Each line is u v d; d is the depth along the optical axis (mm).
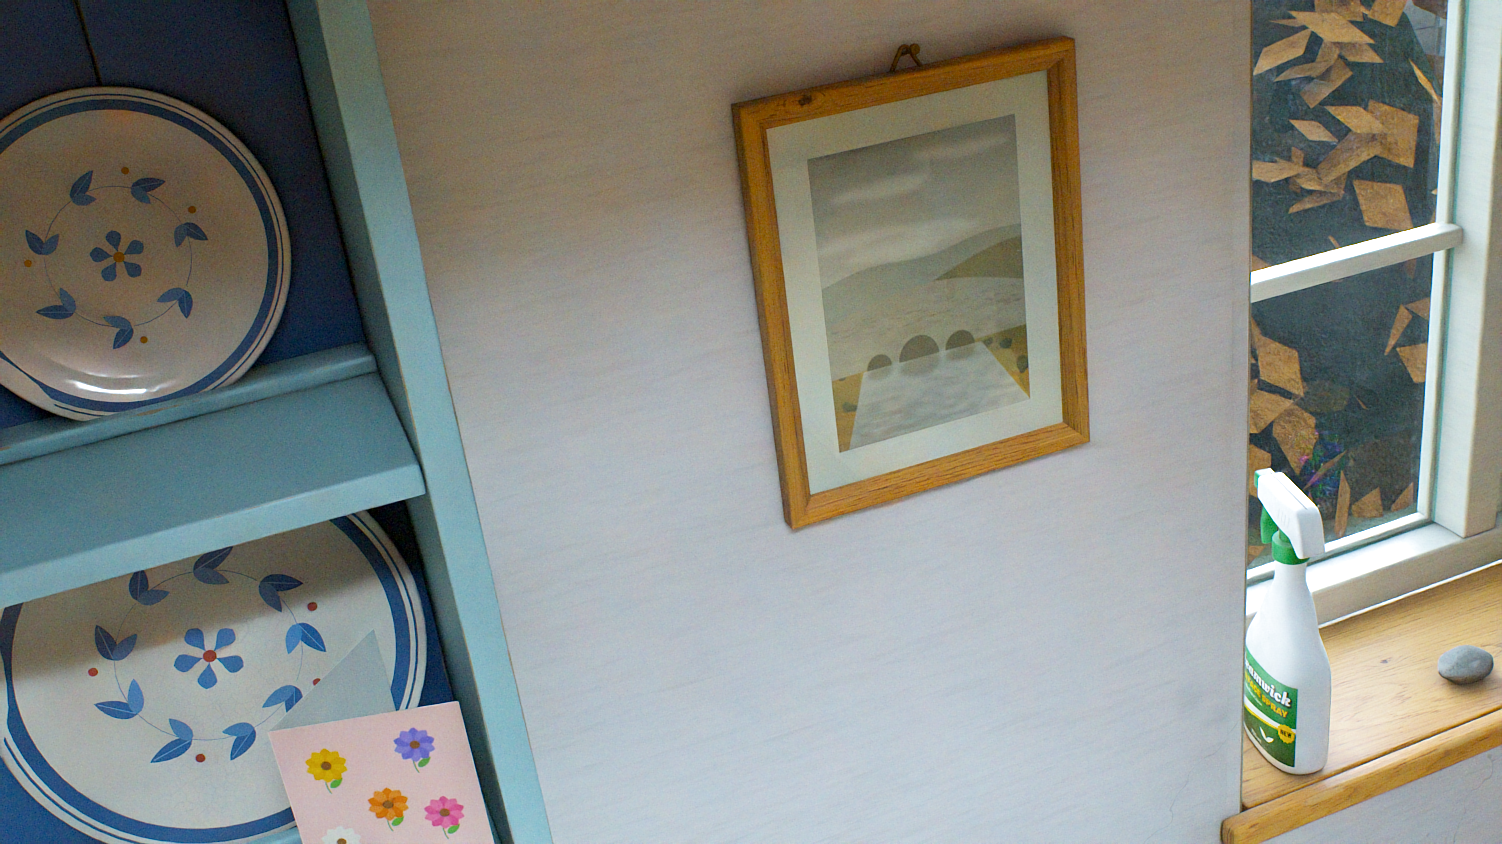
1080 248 1107
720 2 969
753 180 999
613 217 995
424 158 938
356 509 779
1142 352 1184
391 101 919
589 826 1160
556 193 976
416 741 869
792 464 1087
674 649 1130
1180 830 1396
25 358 852
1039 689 1270
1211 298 1189
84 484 807
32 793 940
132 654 954
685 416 1065
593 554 1078
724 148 1005
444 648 1021
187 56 857
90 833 958
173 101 853
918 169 1049
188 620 961
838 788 1233
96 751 958
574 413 1035
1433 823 1529
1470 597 1666
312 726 856
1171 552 1268
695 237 1020
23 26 821
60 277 856
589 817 1157
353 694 925
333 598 988
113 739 961
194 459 819
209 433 848
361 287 872
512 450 1028
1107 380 1182
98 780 960
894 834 1272
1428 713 1500
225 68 866
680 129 990
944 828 1289
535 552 1061
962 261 1087
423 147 935
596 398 1036
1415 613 1652
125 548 744
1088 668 1281
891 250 1064
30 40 825
